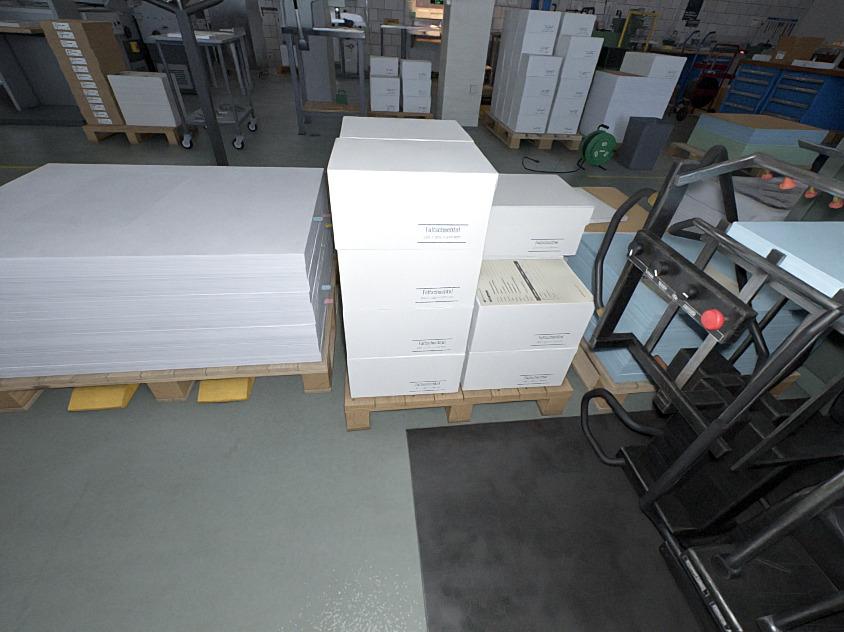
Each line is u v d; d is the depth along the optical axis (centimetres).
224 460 108.4
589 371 143.0
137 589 83.7
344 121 101.5
